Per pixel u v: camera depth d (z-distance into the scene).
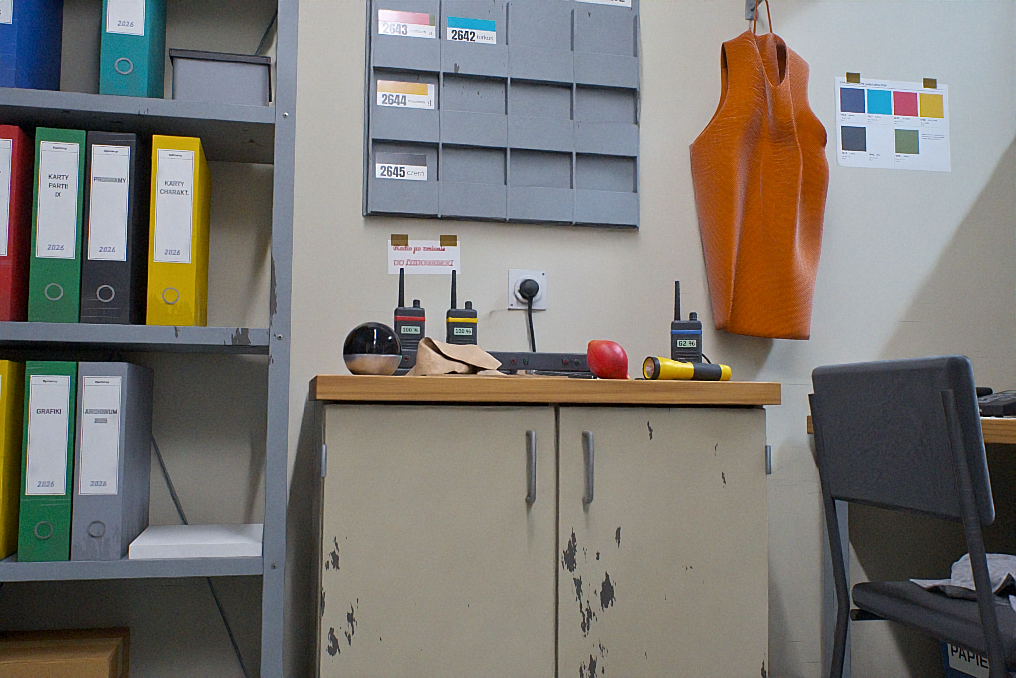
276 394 1.640
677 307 1.822
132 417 1.655
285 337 1.649
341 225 1.996
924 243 2.287
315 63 2.006
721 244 2.071
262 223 1.962
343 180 2.003
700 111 2.186
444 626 1.580
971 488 1.277
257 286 1.952
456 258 2.043
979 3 2.364
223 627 1.896
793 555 2.164
